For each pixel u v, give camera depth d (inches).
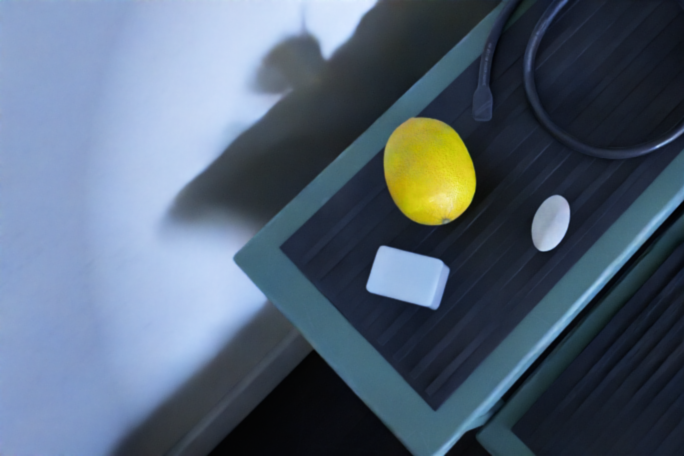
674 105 19.62
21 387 20.52
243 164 21.30
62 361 21.18
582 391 26.18
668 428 25.79
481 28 20.47
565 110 19.70
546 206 18.42
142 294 21.96
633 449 25.60
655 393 26.11
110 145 16.71
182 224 21.04
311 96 21.57
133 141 17.19
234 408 33.32
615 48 20.10
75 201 17.09
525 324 18.32
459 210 17.55
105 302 20.79
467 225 18.89
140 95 16.35
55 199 16.56
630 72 19.94
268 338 31.97
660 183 19.19
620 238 18.83
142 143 17.46
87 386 23.19
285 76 19.94
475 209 19.00
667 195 19.10
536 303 18.37
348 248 18.80
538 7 20.51
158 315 23.51
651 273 27.30
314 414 35.40
